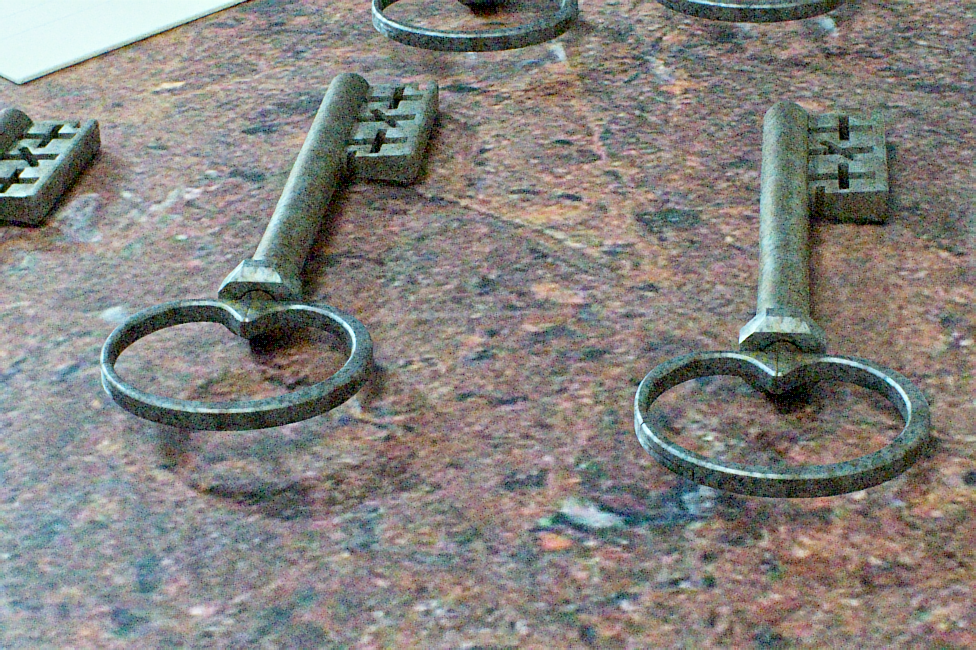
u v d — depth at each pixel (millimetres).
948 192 467
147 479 398
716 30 546
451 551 374
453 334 433
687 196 474
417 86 515
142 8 581
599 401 409
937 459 386
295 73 543
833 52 530
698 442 395
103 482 399
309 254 465
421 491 389
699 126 502
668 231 462
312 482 394
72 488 398
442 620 358
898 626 348
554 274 450
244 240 472
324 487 392
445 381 419
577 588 362
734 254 452
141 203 490
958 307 428
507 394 413
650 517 378
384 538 378
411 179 486
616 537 373
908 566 361
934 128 493
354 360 410
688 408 405
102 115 531
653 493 383
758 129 499
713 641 349
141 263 467
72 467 403
